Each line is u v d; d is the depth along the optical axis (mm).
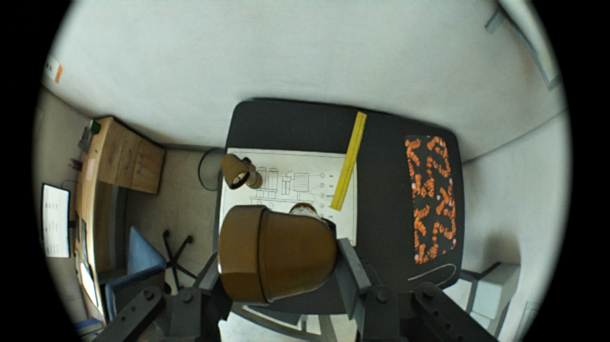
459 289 631
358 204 449
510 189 401
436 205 442
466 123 455
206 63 380
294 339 339
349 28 275
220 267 53
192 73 411
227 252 56
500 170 499
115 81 334
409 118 545
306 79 449
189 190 1177
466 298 527
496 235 455
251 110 520
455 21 161
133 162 831
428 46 251
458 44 204
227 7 232
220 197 450
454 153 494
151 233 1057
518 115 239
